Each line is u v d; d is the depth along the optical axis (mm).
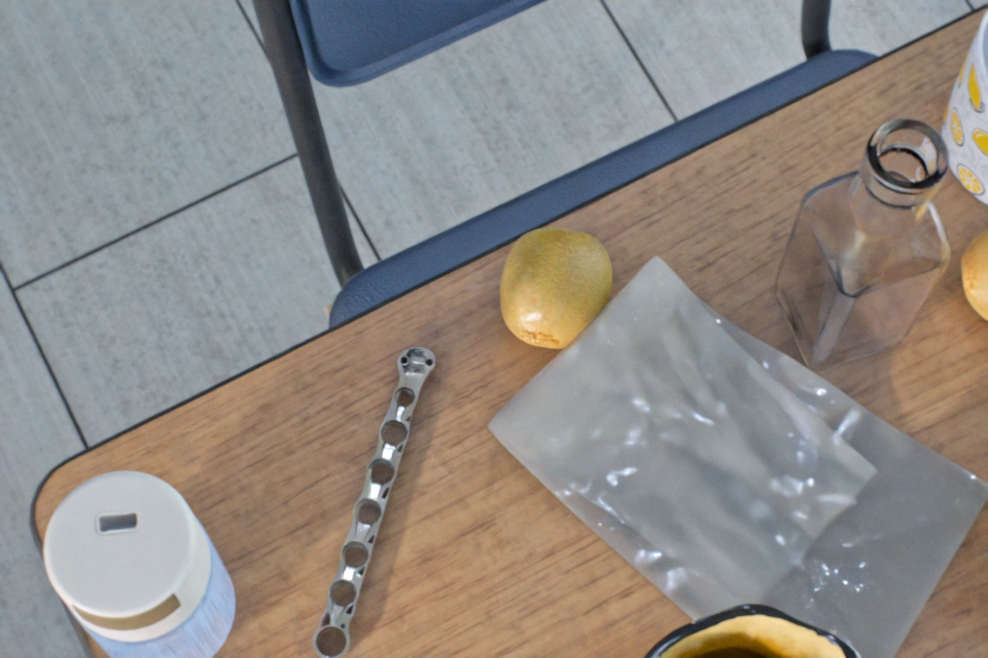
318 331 1685
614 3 1793
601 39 1781
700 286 891
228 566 848
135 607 728
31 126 1754
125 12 1793
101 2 1797
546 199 1230
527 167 1737
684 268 894
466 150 1743
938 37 934
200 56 1777
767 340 882
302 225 1719
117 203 1727
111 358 1678
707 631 746
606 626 838
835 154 914
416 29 1089
